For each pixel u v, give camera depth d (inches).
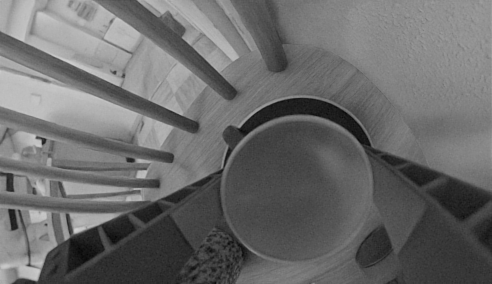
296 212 3.24
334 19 5.48
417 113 4.13
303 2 5.95
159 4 39.84
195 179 5.70
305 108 3.73
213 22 5.94
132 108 3.26
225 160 4.28
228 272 2.89
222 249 3.55
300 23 8.69
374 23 3.21
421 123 4.06
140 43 66.72
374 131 3.33
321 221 2.55
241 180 2.80
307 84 4.34
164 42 2.38
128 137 41.34
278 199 3.56
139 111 3.51
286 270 3.82
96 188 24.36
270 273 4.02
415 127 4.83
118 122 33.54
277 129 2.28
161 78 38.33
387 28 2.72
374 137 3.32
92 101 20.48
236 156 2.23
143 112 3.63
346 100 3.79
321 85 4.15
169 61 38.21
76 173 2.53
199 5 4.48
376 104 3.31
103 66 49.45
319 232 2.23
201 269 2.39
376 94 3.31
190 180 5.81
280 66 4.45
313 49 4.31
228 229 4.92
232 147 2.56
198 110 6.00
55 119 10.89
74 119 17.53
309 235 2.31
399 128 2.86
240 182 2.77
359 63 7.06
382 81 6.04
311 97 3.46
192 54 3.13
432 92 2.25
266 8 2.45
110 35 41.69
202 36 33.28
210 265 2.68
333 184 2.92
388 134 3.07
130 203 5.74
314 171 3.42
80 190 18.46
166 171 6.54
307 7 6.21
